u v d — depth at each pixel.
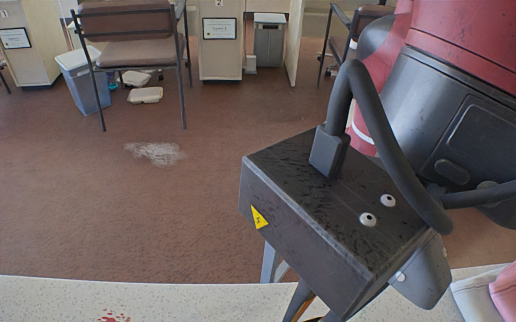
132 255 1.375
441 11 0.130
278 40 2.557
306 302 0.246
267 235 0.129
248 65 2.566
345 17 1.778
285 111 2.233
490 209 0.131
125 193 1.638
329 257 0.100
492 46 0.115
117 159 1.824
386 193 0.115
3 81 2.268
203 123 2.100
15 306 0.333
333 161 0.112
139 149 1.894
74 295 0.350
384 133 0.094
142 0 1.516
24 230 1.426
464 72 0.127
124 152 1.870
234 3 2.048
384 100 0.164
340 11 1.861
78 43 2.463
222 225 1.519
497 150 0.125
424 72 0.139
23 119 2.095
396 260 0.094
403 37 0.475
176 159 1.841
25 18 1.983
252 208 0.131
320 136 0.113
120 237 1.440
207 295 0.364
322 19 2.240
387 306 0.356
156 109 2.205
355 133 0.735
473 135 0.129
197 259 1.379
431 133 0.139
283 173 0.119
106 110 2.187
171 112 2.183
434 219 0.100
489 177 0.130
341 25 2.272
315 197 0.111
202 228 1.501
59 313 0.333
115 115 2.144
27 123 2.061
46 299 0.343
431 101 0.137
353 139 0.745
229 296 0.364
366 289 0.092
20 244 1.367
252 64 2.561
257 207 0.128
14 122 2.067
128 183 1.690
